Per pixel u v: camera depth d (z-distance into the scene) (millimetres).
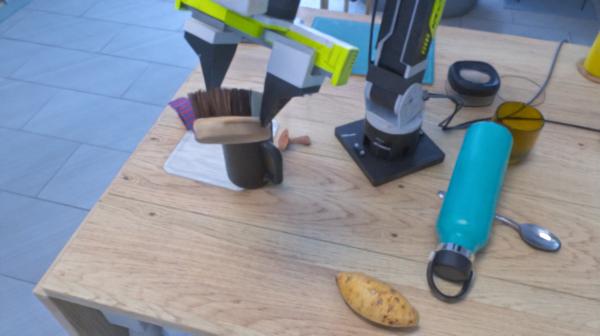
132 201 710
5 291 1407
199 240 662
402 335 570
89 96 2079
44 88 2115
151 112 2009
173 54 2327
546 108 887
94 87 2125
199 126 377
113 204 705
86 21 2540
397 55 637
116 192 722
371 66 660
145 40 2413
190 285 612
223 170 755
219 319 580
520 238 674
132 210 698
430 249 659
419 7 578
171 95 2093
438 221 636
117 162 1795
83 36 2432
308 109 872
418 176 757
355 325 578
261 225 683
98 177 1739
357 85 927
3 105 2025
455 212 620
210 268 631
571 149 808
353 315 587
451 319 585
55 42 2387
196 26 416
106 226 676
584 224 694
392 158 756
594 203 723
